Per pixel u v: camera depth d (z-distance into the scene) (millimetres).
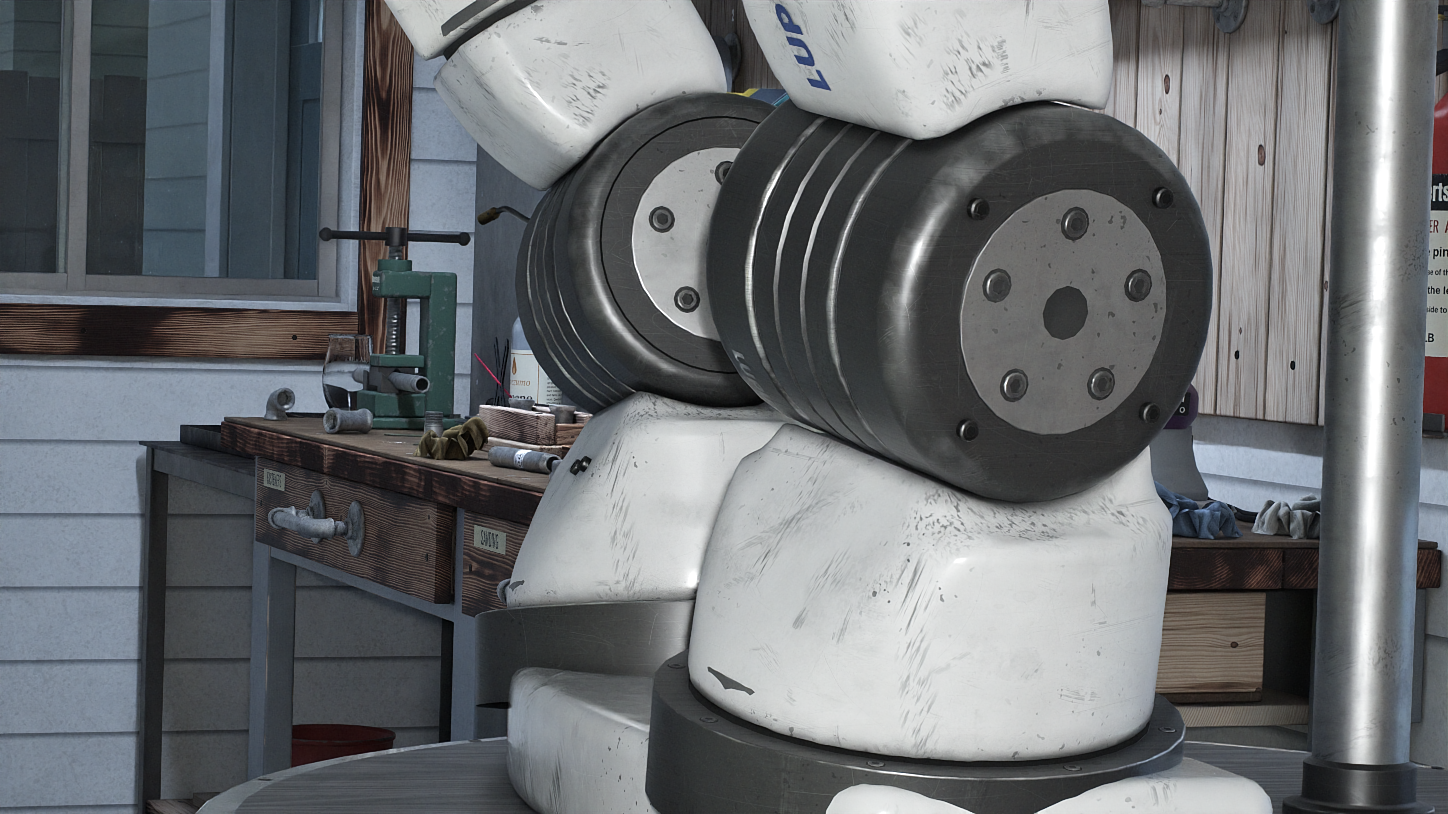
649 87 1385
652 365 1359
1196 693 3228
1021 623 1079
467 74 1391
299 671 5788
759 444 1351
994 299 1065
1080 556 1084
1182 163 3578
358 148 5782
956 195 1053
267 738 4728
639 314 1359
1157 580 1116
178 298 5742
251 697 4795
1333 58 3310
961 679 1078
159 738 5659
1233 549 3088
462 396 5862
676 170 1368
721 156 1373
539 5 1376
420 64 5811
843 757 1084
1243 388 3457
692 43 1391
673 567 1340
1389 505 1324
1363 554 1325
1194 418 3279
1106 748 1119
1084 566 1085
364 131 5765
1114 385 1093
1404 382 1324
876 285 1058
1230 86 3489
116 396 5664
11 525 5616
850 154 1095
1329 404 1335
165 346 5668
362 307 5777
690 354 1362
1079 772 1087
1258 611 3245
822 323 1086
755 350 1132
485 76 1379
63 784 5663
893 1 1046
